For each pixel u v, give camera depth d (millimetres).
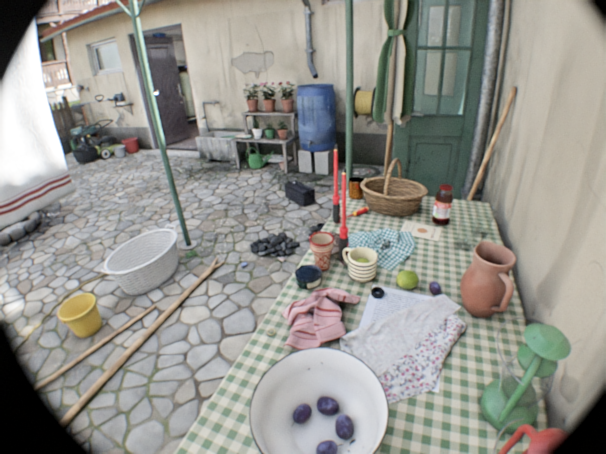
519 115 1153
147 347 1564
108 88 5232
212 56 4257
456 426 525
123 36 4615
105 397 1274
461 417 540
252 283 2040
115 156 5262
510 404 446
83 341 1576
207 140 4397
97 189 3800
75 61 5239
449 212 1179
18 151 1055
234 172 4135
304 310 757
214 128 4808
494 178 1496
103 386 1330
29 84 1043
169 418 1214
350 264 906
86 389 1300
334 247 1029
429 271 955
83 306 1700
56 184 1244
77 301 1674
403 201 1234
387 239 1100
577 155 652
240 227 2739
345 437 504
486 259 781
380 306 829
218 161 4632
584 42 609
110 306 1849
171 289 2004
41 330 1619
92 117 5730
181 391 1333
